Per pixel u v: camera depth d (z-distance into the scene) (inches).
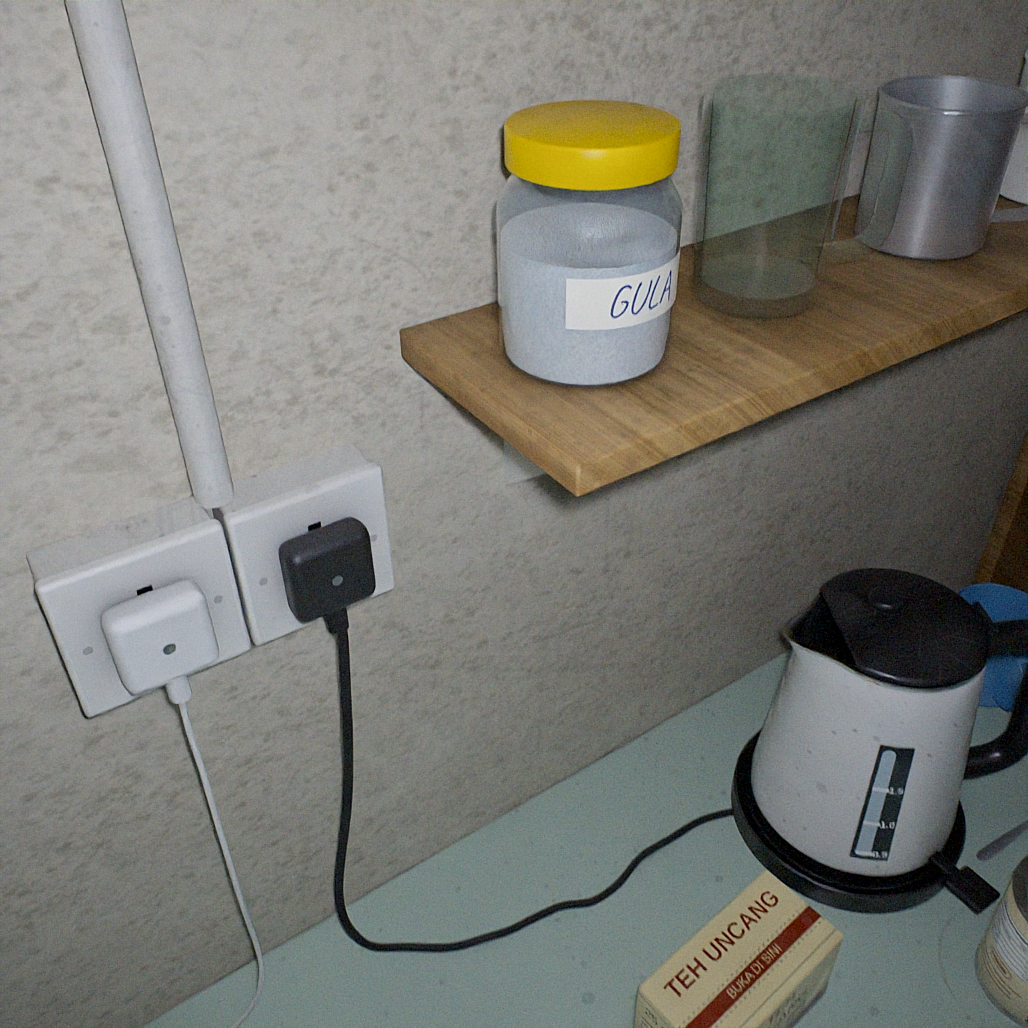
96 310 16.91
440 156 19.19
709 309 21.09
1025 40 27.89
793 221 25.22
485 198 20.25
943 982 27.77
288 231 18.17
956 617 26.95
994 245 23.75
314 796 26.53
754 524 32.47
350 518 20.21
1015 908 25.67
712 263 23.10
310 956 28.48
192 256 17.38
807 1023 26.87
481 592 26.30
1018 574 45.29
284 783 25.59
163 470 19.13
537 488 25.53
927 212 22.36
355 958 28.41
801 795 28.79
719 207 24.25
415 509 23.43
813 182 25.77
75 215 15.98
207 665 19.27
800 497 33.29
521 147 16.35
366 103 17.82
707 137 22.89
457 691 27.83
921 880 29.52
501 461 24.28
